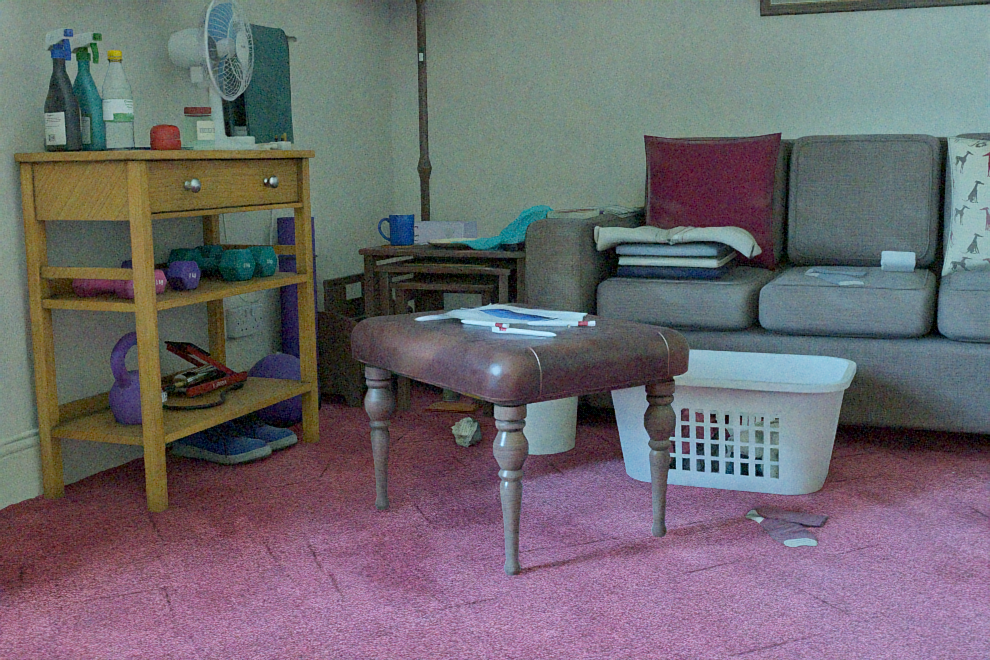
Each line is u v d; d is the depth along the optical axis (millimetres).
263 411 3288
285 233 3473
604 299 3163
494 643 1842
